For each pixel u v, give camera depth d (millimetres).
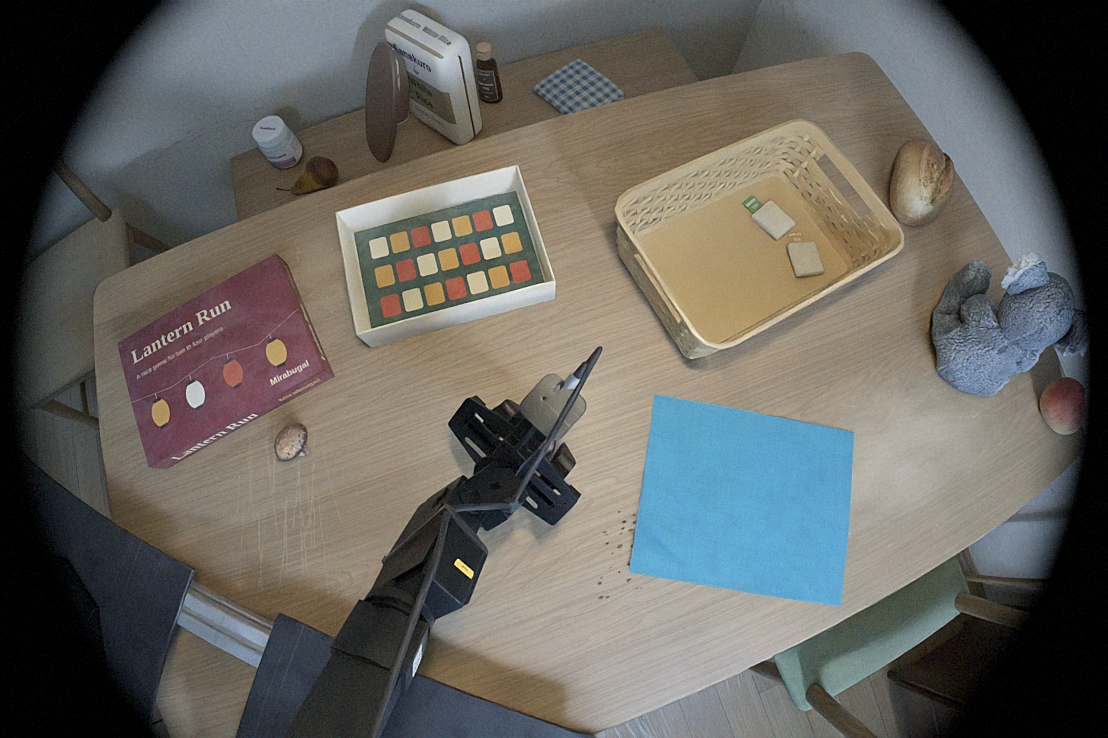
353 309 566
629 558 541
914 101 911
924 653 1127
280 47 906
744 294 626
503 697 501
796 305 520
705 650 514
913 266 645
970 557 1144
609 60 1111
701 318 617
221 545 540
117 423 578
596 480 565
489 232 645
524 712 496
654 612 526
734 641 516
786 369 602
